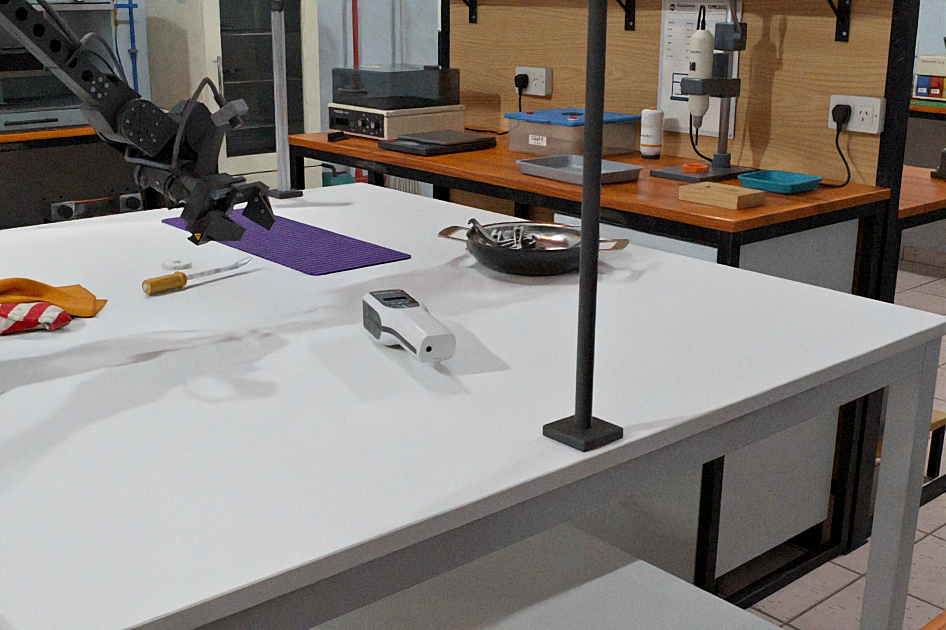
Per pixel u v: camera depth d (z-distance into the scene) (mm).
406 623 1858
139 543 930
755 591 2361
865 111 2339
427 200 2417
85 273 1793
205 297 1661
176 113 1454
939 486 2865
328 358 1395
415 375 1337
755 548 2394
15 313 1473
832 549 2546
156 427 1174
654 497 2305
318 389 1288
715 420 1243
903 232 5377
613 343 1463
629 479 1179
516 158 2706
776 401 1318
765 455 2337
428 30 5195
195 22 3975
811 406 1394
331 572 922
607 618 1877
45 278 1761
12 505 994
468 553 1041
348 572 948
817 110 2458
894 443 1632
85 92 1352
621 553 2094
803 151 2504
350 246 1974
